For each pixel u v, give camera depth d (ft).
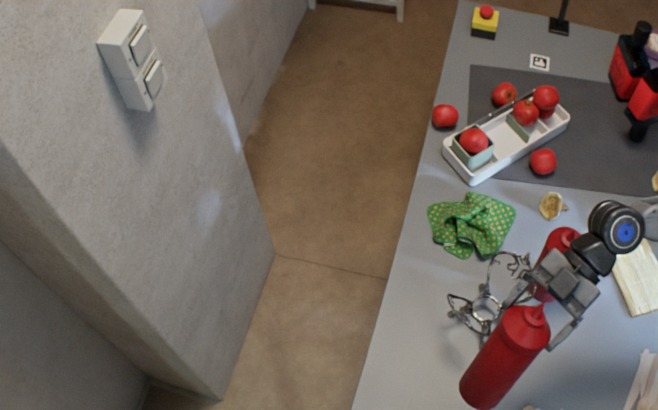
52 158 2.811
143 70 3.183
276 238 7.167
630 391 3.634
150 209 3.936
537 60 5.178
